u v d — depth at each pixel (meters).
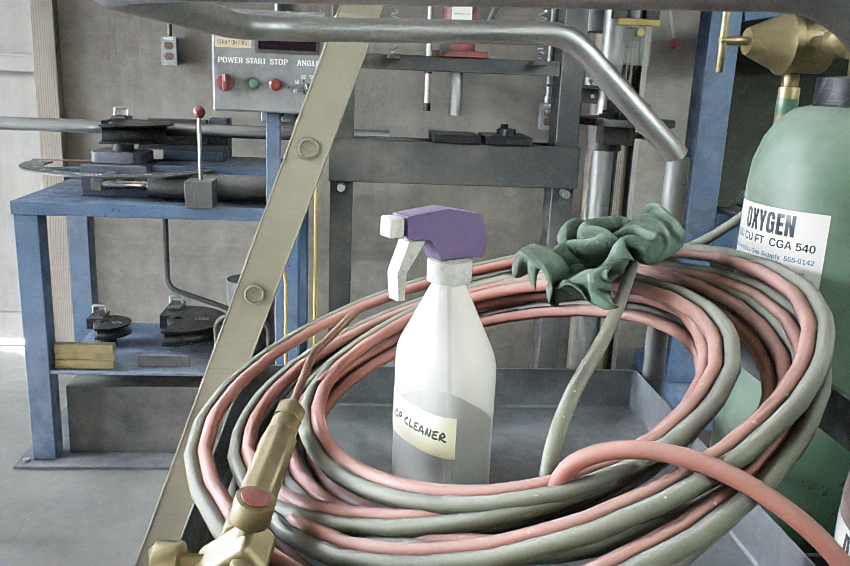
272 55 2.328
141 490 2.482
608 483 0.523
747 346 0.688
